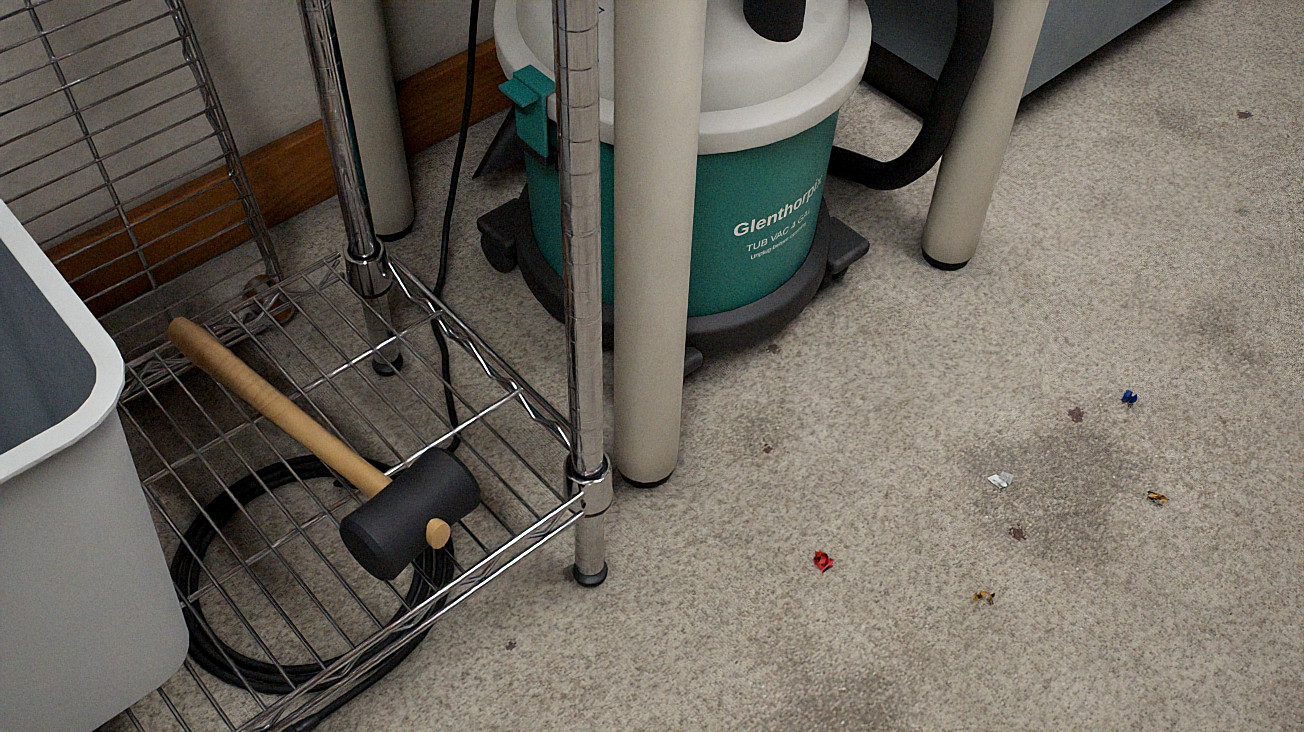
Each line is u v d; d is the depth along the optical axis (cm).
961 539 115.8
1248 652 108.8
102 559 73.6
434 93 144.6
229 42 124.1
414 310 132.6
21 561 68.8
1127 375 129.1
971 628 109.8
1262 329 133.7
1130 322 133.9
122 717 102.6
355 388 125.6
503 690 105.1
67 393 80.8
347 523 90.3
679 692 105.3
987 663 107.7
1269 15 171.9
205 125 128.0
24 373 90.2
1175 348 131.6
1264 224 144.4
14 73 110.8
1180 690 106.4
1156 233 142.9
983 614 110.8
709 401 125.6
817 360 129.4
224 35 123.3
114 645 79.9
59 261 111.2
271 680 104.5
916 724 104.0
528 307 133.2
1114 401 126.8
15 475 62.8
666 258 95.5
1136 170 150.0
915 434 123.5
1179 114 157.2
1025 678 106.9
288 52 129.7
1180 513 118.2
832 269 129.3
